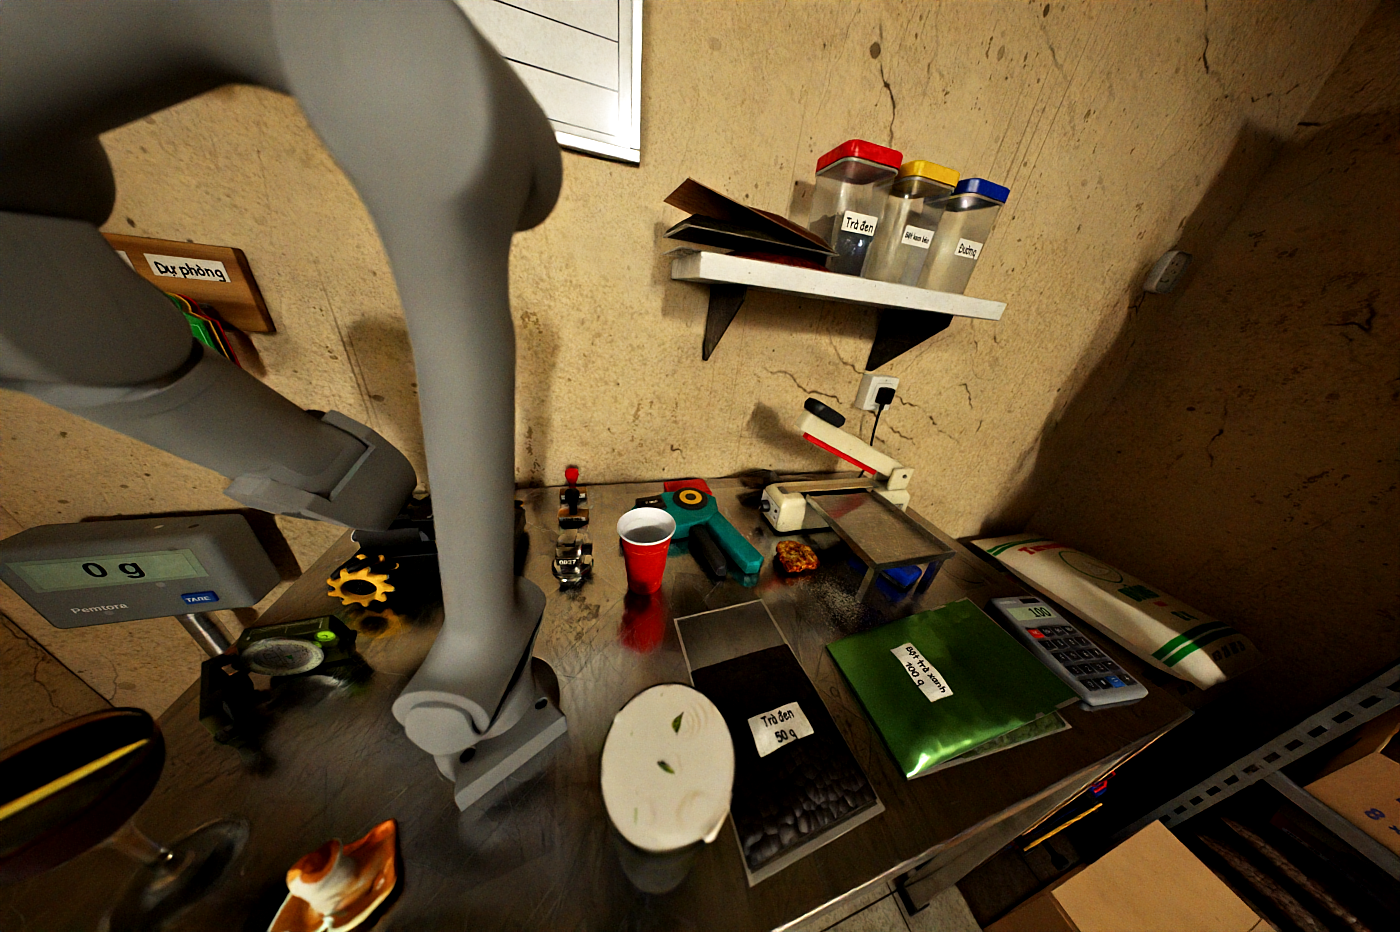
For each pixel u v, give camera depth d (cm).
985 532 133.8
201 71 12.6
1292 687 87.5
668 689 24.8
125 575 47.3
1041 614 50.5
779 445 84.1
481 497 19.7
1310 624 85.0
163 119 37.8
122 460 49.9
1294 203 85.6
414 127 10.9
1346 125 79.5
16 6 10.7
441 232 12.7
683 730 22.5
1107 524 118.9
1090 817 96.7
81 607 47.6
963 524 126.3
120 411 18.4
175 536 47.5
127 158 38.3
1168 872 68.0
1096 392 112.3
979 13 55.1
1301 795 63.5
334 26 9.8
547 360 60.2
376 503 32.6
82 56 11.6
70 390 17.9
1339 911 62.9
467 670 23.8
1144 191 80.7
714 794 19.9
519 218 16.1
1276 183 87.8
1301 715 86.4
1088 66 63.9
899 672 38.3
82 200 15.9
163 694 67.9
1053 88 63.9
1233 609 95.4
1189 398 101.6
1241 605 94.2
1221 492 96.8
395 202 12.0
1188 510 102.3
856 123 57.2
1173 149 77.7
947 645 41.3
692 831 18.4
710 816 19.0
